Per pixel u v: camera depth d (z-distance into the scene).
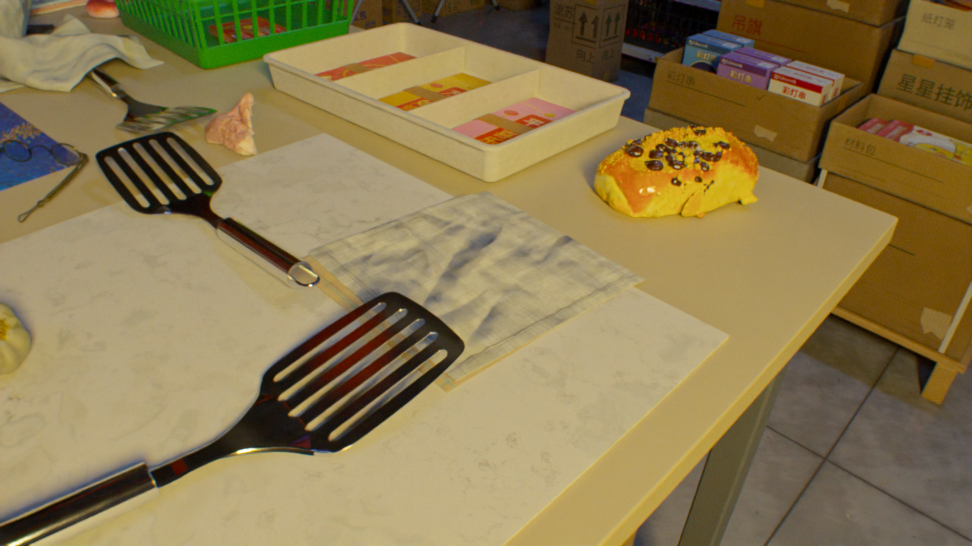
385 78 0.776
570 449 0.369
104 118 0.723
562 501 0.344
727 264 0.529
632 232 0.563
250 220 0.552
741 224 0.582
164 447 0.357
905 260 1.447
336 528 0.323
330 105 0.733
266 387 0.392
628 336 0.449
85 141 0.673
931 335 1.462
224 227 0.509
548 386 0.409
